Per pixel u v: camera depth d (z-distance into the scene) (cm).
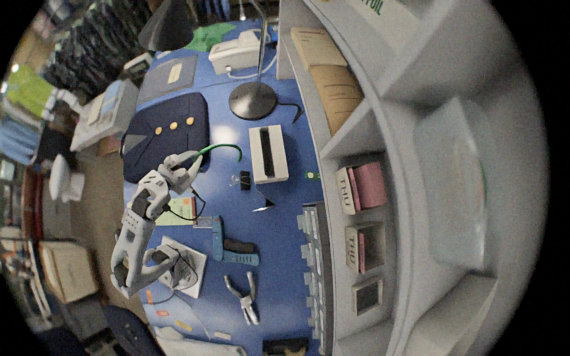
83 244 115.7
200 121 45.2
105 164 138.0
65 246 74.9
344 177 21.7
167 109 46.2
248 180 44.7
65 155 112.8
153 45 19.6
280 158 41.4
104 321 72.7
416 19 5.8
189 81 51.5
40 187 73.4
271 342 33.7
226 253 39.3
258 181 41.1
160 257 27.8
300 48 28.8
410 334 5.3
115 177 134.5
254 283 38.1
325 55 27.5
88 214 124.9
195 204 43.6
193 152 31.9
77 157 115.9
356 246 19.3
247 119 48.7
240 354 32.1
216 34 58.6
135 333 39.1
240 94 48.6
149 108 46.5
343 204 23.1
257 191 41.3
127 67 68.7
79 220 122.5
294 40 31.1
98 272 109.4
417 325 5.3
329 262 27.9
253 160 41.4
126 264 115.3
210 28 62.0
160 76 53.2
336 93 24.4
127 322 40.5
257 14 189.3
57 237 111.7
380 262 19.1
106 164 138.0
